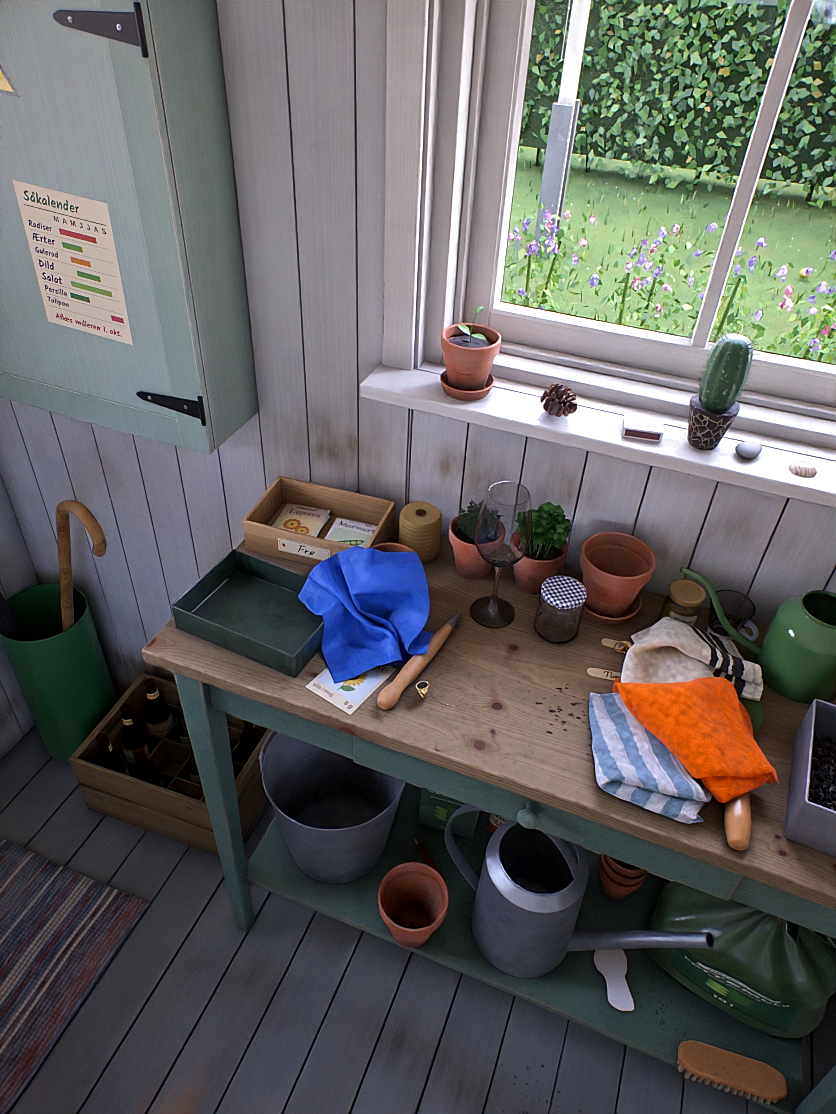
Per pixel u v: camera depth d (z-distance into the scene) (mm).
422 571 1171
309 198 1123
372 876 1617
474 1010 1626
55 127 1034
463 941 1528
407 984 1657
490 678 1132
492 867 1386
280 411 1370
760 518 1162
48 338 1259
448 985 1659
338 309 1210
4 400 1614
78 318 1211
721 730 1001
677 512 1205
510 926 1389
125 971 1653
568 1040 1594
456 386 1149
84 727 1949
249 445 1444
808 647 1072
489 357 1110
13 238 1166
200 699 1211
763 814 987
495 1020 1614
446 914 1566
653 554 1193
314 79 1028
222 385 1260
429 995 1643
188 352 1170
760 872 935
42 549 1881
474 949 1518
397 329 1181
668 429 1117
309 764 1672
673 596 1187
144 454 1559
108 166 1039
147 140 995
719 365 1002
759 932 1328
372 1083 1523
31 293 1216
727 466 1051
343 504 1375
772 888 1007
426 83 983
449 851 1515
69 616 1747
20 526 1857
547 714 1088
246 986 1640
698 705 1011
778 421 1107
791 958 1315
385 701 1065
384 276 1139
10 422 1648
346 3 964
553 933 1389
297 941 1711
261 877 1605
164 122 987
